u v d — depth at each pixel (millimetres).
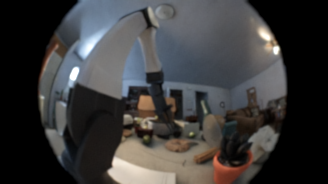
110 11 418
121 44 73
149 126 437
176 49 1574
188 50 1552
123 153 145
